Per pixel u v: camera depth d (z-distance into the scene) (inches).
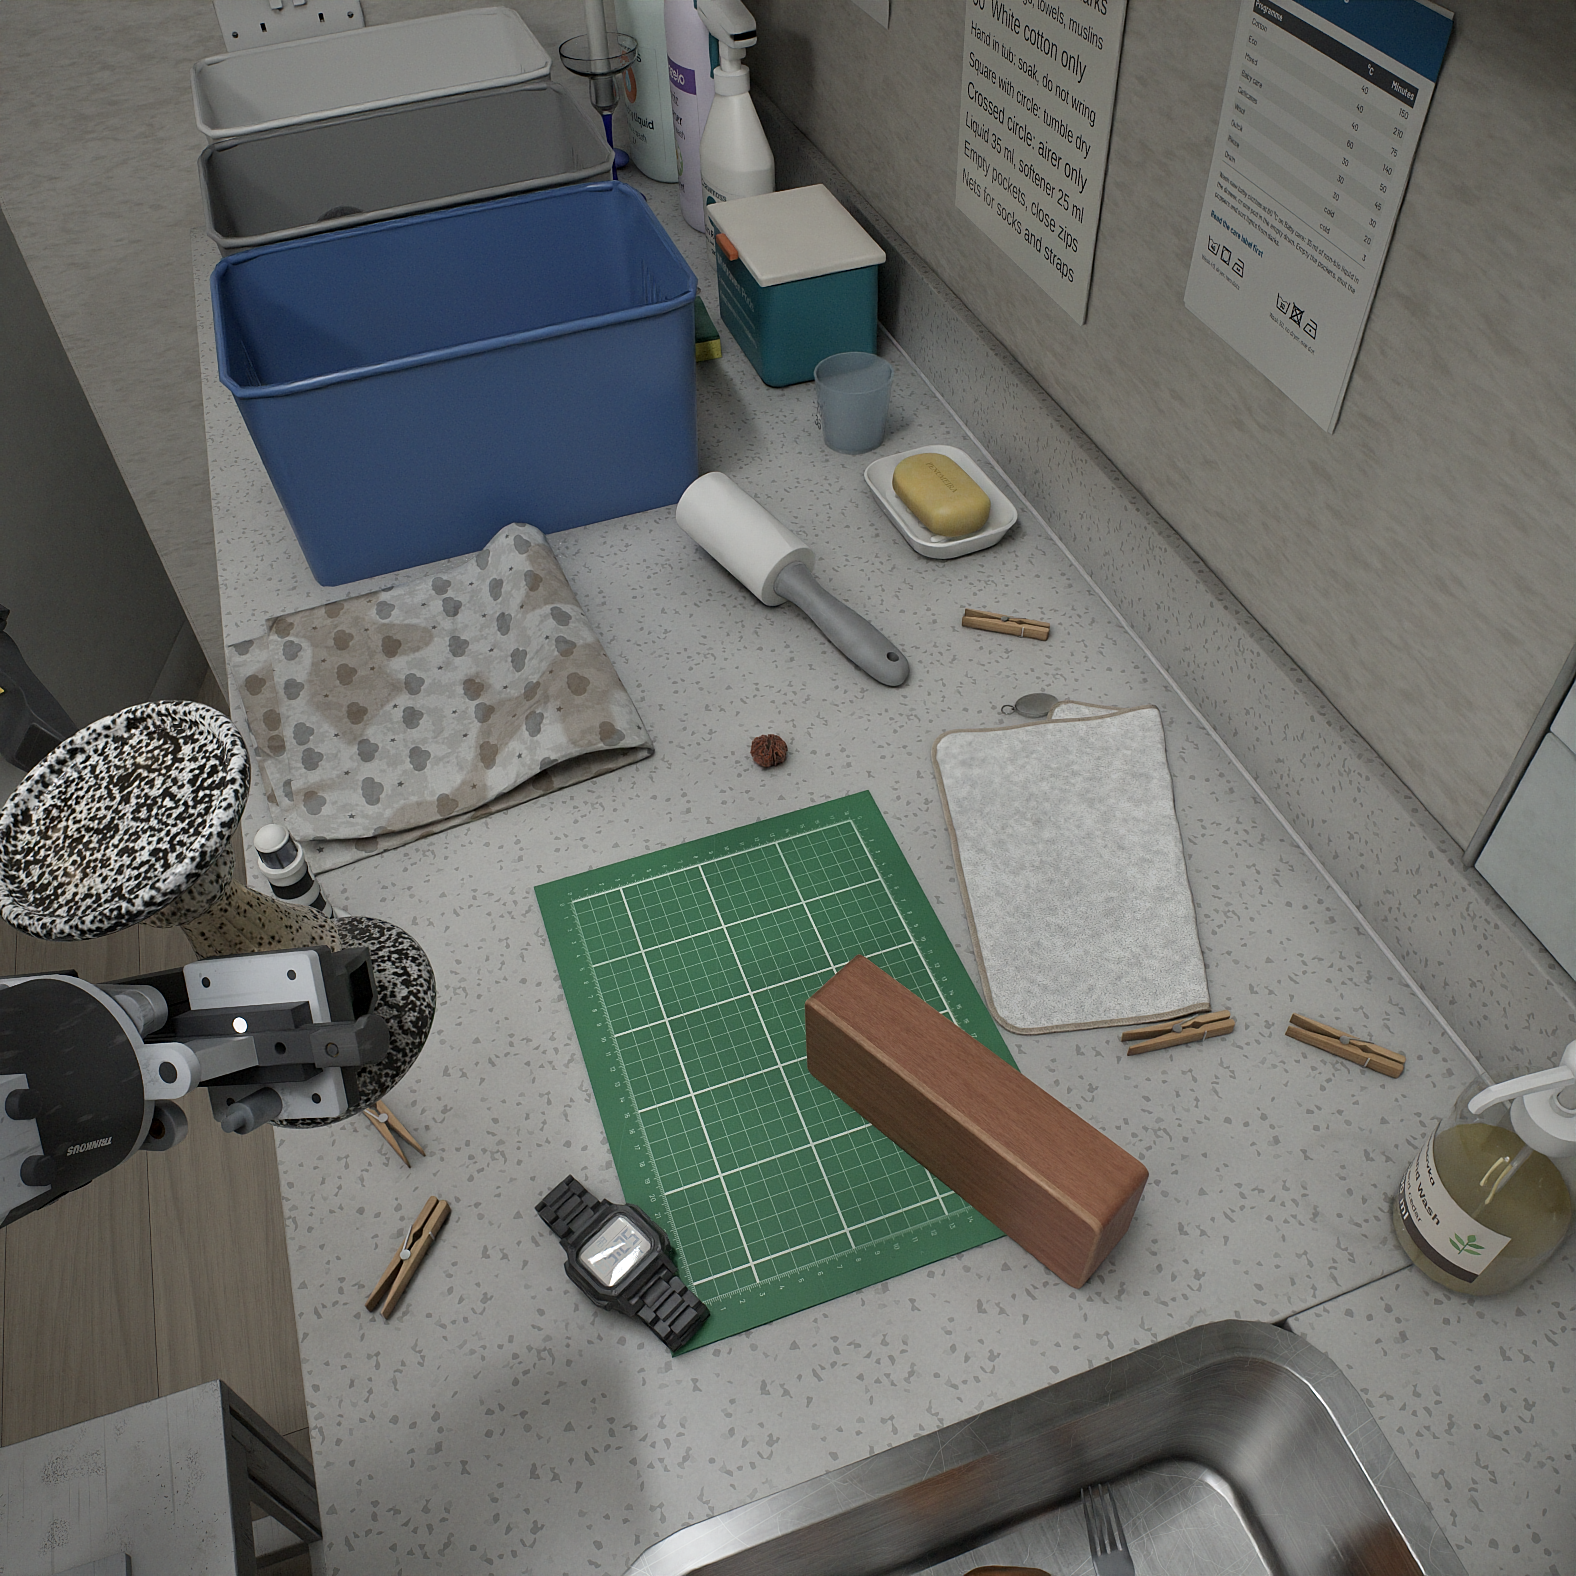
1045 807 33.09
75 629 74.81
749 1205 26.44
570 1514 22.78
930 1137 25.73
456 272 42.81
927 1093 24.81
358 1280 25.74
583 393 38.22
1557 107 20.40
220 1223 64.39
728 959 30.45
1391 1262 25.20
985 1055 25.30
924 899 31.39
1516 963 25.98
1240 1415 26.24
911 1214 26.19
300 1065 13.89
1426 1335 24.24
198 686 90.24
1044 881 31.55
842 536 40.94
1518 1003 26.23
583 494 40.88
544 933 31.23
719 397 46.50
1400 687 28.11
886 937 30.70
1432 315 24.27
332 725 35.69
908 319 46.81
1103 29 31.28
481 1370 24.51
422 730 35.57
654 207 56.98
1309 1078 27.94
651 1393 24.14
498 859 32.79
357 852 32.95
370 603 39.06
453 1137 27.76
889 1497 23.00
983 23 36.65
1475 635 25.54
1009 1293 25.14
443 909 31.81
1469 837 27.28
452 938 31.23
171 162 55.74
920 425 44.88
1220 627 33.10
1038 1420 23.53
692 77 50.28
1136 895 31.13
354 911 31.86
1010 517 40.03
